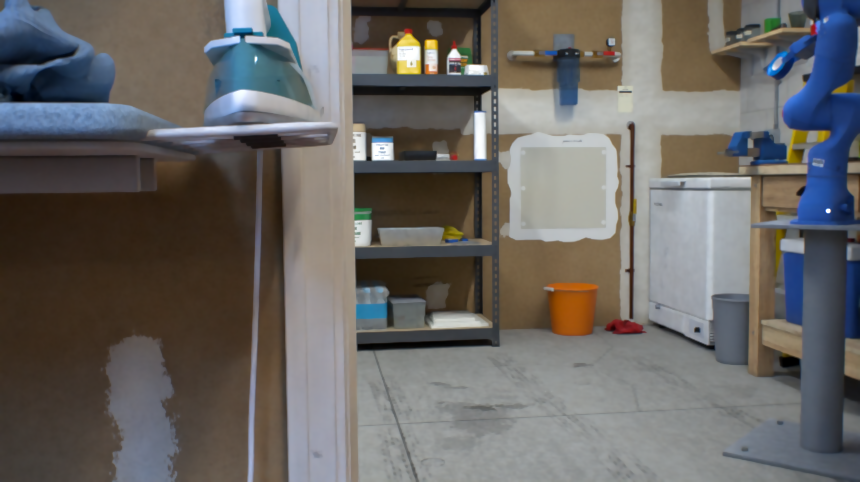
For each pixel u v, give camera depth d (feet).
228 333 3.217
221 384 3.226
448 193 15.079
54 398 3.141
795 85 13.935
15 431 3.129
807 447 8.300
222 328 3.212
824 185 8.035
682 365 12.293
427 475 7.801
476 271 15.209
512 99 15.132
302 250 3.178
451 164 13.503
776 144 11.126
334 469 3.264
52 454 3.153
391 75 13.269
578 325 14.649
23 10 1.945
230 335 3.219
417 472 7.884
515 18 15.041
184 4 3.113
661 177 15.636
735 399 10.375
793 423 9.195
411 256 13.510
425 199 15.027
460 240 14.321
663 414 9.745
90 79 2.187
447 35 14.886
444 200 15.077
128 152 2.088
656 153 15.591
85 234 3.117
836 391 8.157
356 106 14.740
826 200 7.883
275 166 3.200
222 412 3.234
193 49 3.128
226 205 3.184
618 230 15.585
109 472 3.188
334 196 3.208
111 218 3.127
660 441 8.744
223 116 2.102
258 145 2.576
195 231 3.174
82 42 2.139
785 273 11.217
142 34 3.099
